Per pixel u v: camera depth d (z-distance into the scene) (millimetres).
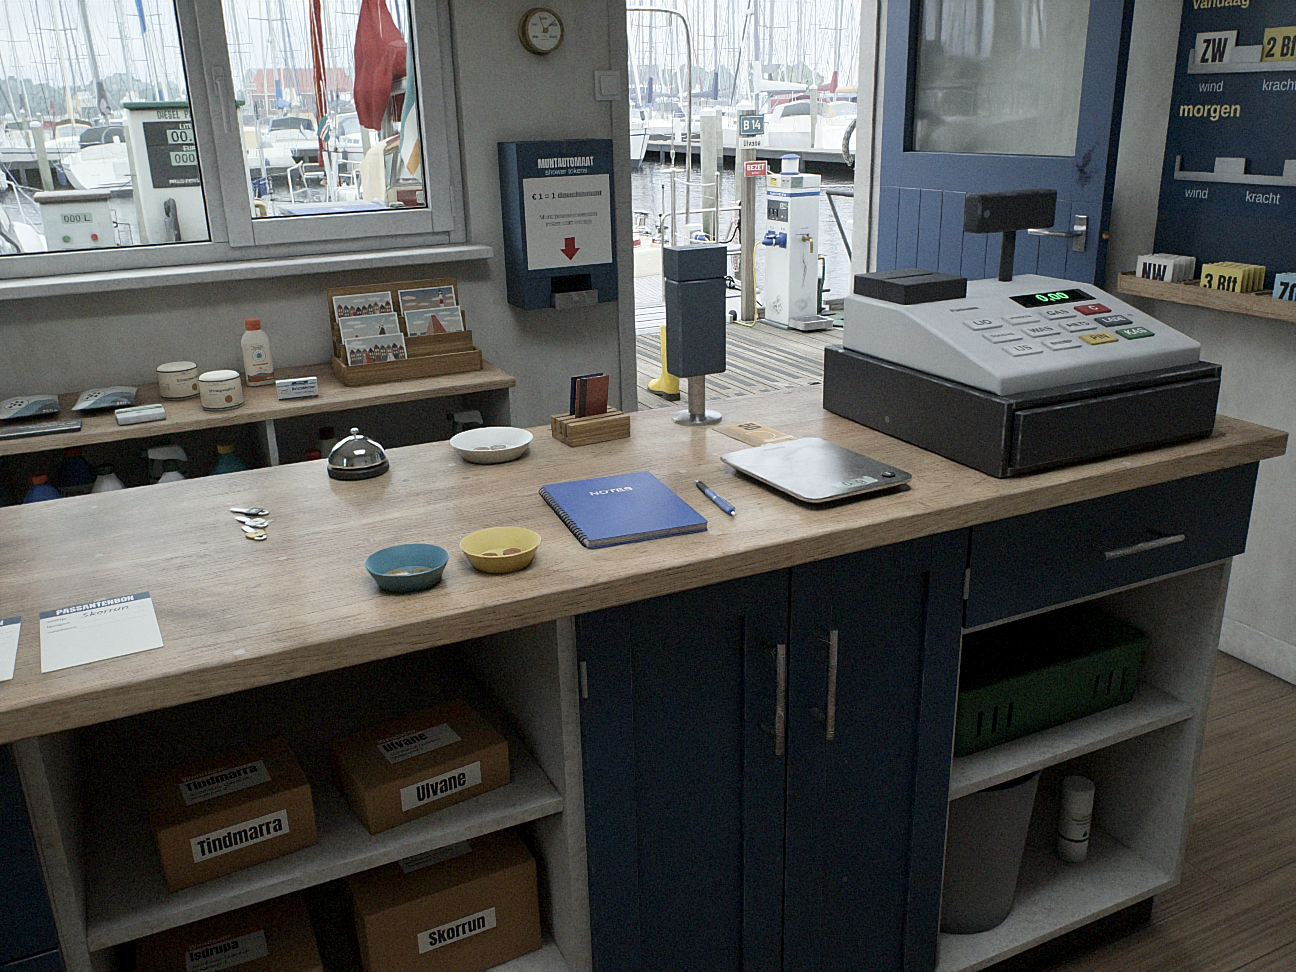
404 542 1314
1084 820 1951
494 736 1357
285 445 3053
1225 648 2921
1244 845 2185
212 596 1182
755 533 1311
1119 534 1583
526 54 3037
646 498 1401
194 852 1189
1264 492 2753
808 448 1560
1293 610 2735
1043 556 1528
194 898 1183
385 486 1508
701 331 1711
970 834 1736
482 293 3178
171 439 2921
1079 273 2958
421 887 1372
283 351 2988
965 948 1794
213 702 1573
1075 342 1552
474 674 1629
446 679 1618
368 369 2786
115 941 1144
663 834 1389
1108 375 1537
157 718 1536
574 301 3106
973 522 1410
